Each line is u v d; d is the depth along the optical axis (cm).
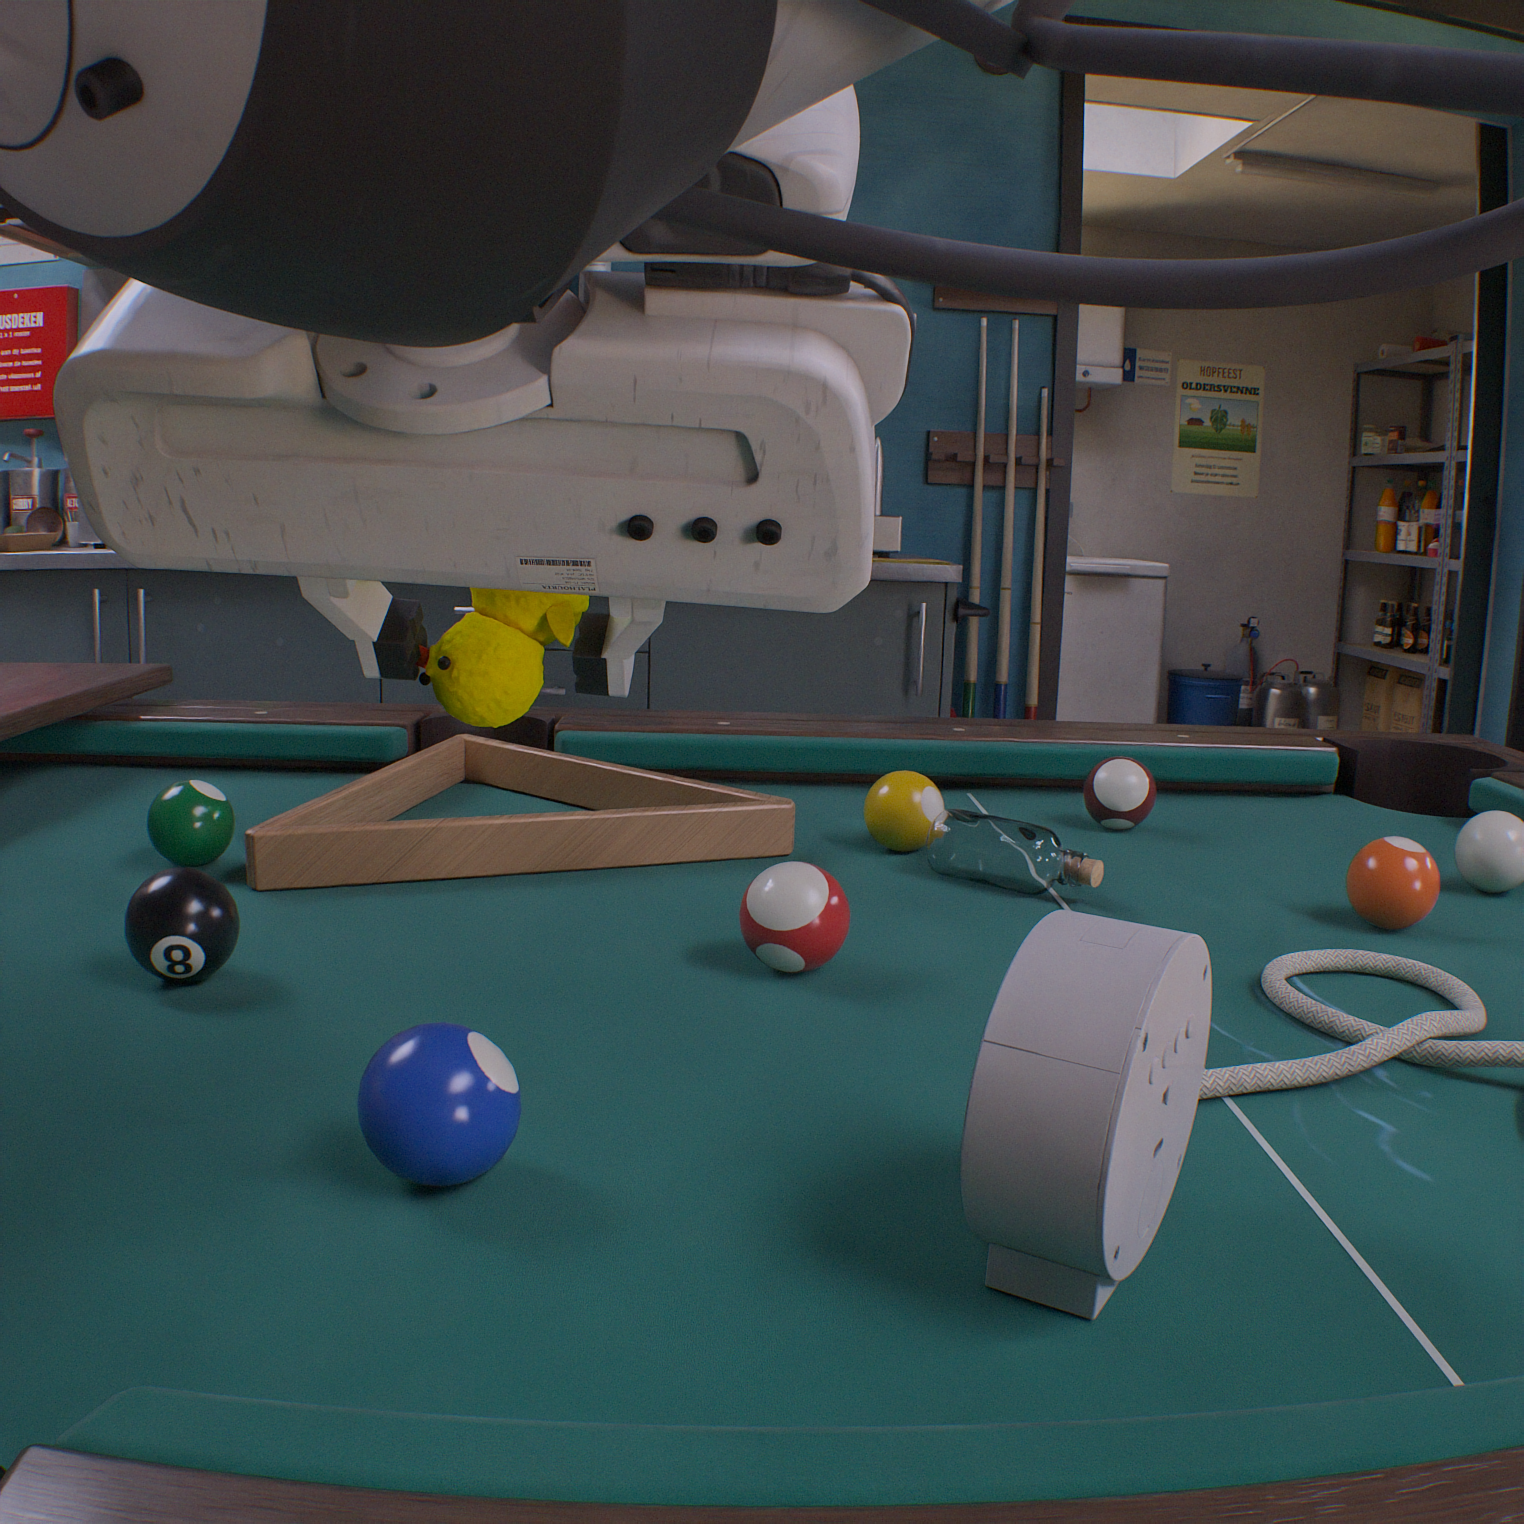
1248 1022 53.7
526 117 8.8
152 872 70.4
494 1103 37.4
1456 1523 19.3
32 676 98.5
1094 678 515.8
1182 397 551.4
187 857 70.0
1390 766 107.1
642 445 28.6
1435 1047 48.1
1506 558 301.9
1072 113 269.9
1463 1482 20.4
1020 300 278.4
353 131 8.6
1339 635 572.2
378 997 53.9
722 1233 36.9
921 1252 36.1
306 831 68.0
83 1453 20.4
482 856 71.7
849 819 88.9
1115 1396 29.5
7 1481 19.3
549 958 59.6
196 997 52.7
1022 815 91.6
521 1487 21.4
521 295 11.0
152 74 8.2
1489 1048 46.6
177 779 94.6
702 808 76.2
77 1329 29.8
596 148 9.2
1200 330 545.6
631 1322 32.4
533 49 8.3
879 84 270.0
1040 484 284.6
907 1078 47.9
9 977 53.3
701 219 17.5
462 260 10.2
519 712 36.2
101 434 28.3
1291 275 14.0
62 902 64.2
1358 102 338.4
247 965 56.8
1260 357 548.3
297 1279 33.2
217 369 26.1
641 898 69.4
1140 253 538.5
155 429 28.7
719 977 58.0
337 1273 33.7
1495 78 10.0
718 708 238.6
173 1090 43.9
